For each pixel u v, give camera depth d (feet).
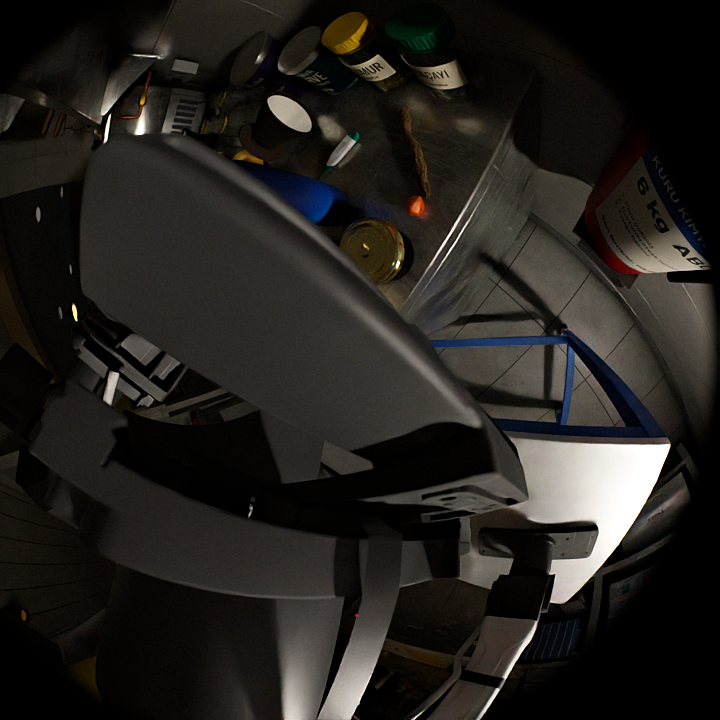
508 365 2.751
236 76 0.794
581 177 0.546
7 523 1.562
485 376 3.071
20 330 4.568
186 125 1.932
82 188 11.661
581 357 1.183
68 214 11.646
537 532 0.549
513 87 0.281
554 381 2.202
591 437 0.438
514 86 0.274
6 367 0.294
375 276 0.870
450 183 0.697
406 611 2.710
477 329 3.035
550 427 0.629
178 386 6.406
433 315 1.622
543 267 2.034
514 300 2.495
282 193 0.809
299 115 1.020
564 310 1.936
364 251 0.879
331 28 0.344
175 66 0.897
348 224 1.136
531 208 1.538
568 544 0.400
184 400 5.701
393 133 0.766
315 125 1.023
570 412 2.013
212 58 0.938
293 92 0.964
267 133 1.003
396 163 0.827
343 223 1.157
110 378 0.469
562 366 2.081
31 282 6.228
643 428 0.262
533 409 2.501
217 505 0.169
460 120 0.530
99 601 2.945
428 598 2.731
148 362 0.586
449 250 0.896
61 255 10.961
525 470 0.644
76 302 15.456
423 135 0.677
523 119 0.388
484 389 3.115
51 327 8.844
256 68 0.691
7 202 2.873
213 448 0.304
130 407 24.206
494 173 0.606
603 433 0.412
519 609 0.273
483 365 3.069
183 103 1.643
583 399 1.837
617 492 0.279
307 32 0.450
